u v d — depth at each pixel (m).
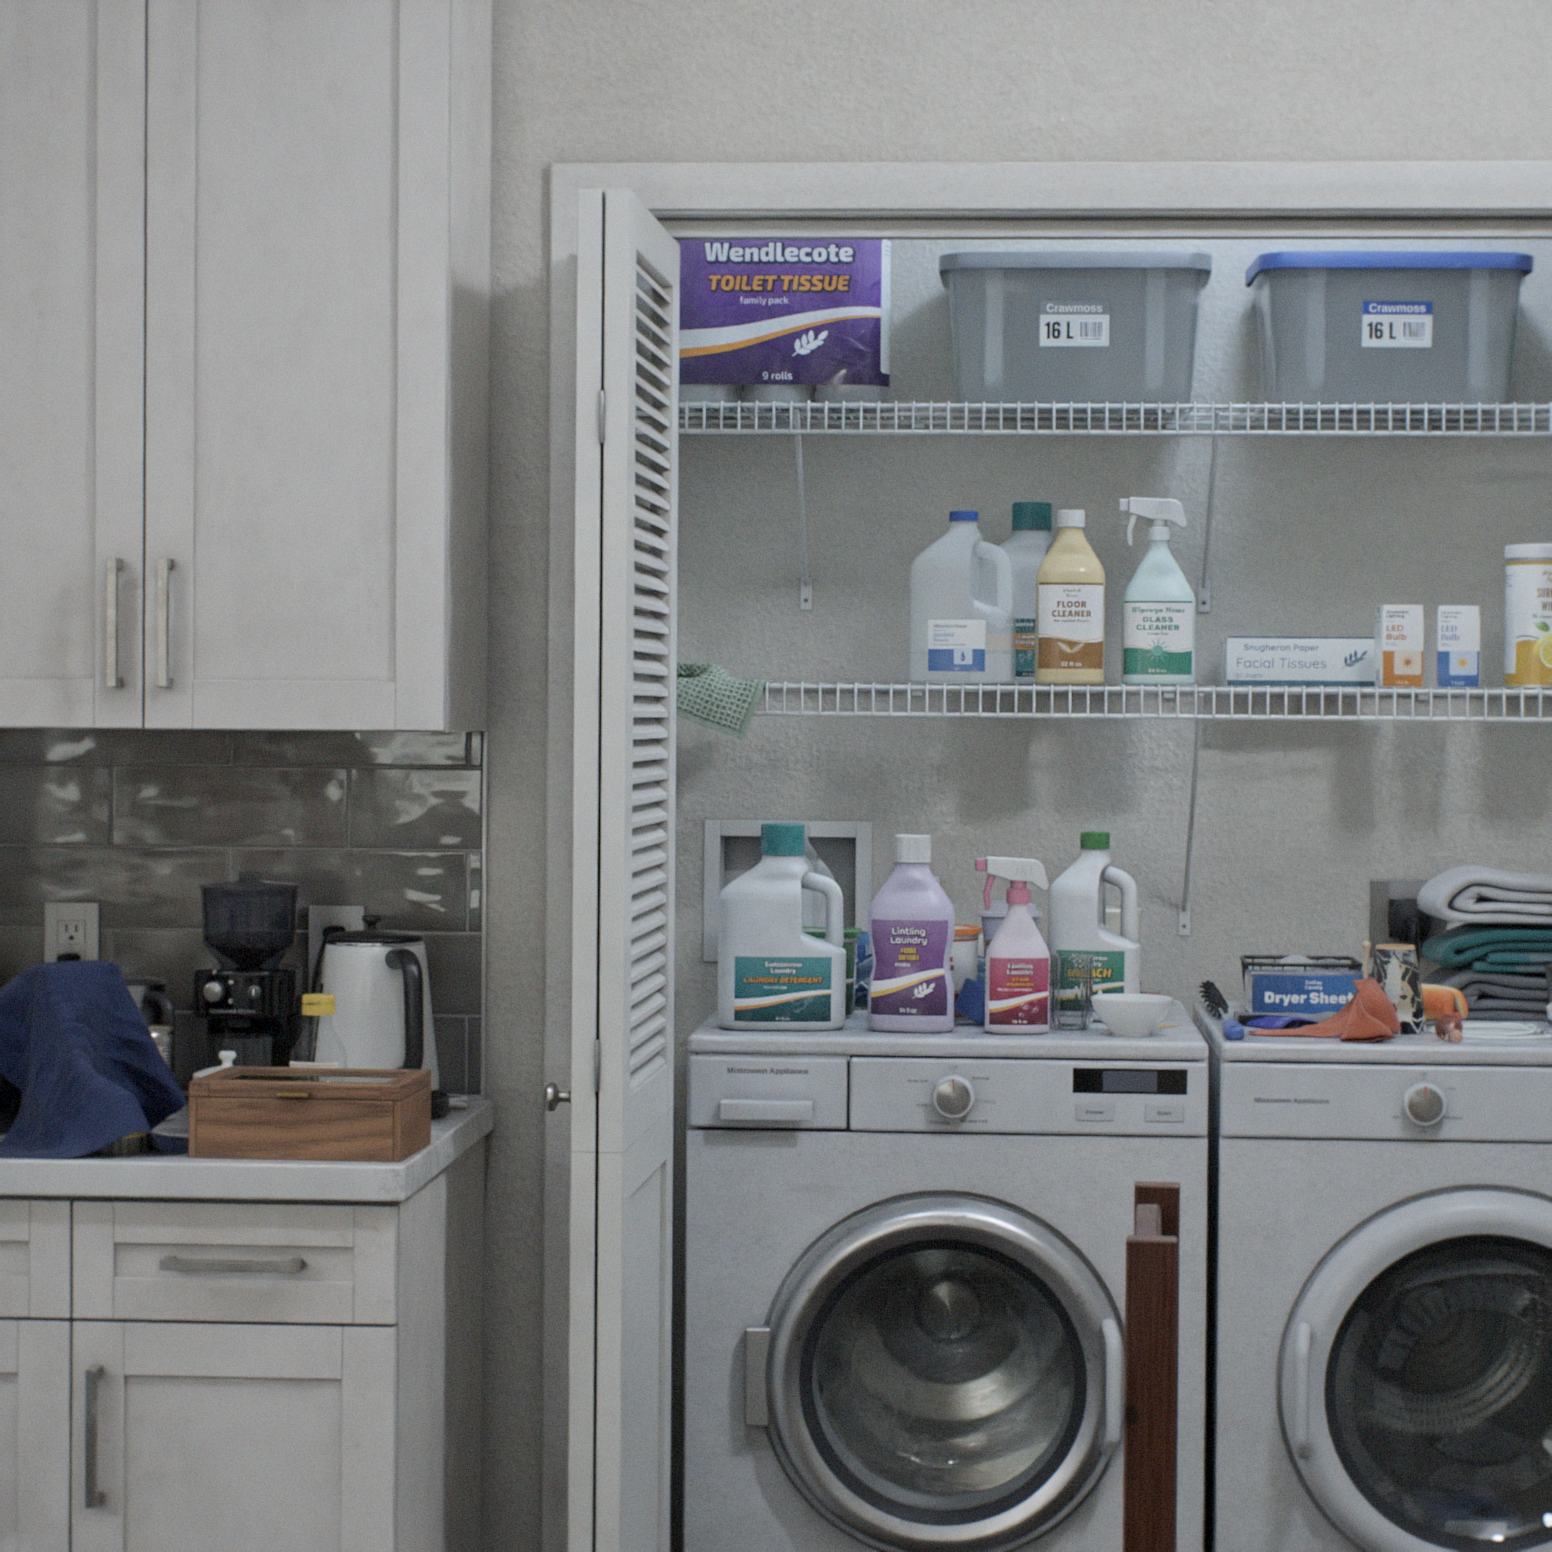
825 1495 4.489
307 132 4.015
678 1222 5.336
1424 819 5.251
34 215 4.037
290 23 4.013
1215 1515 4.513
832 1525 4.536
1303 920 5.266
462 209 4.108
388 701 4.016
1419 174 4.249
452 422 4.048
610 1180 3.944
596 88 4.325
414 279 4.004
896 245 5.284
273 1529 3.745
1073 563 4.942
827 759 5.307
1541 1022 4.833
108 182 4.025
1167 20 4.279
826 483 5.298
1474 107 4.257
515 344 4.338
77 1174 3.727
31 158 4.036
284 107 4.016
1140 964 5.283
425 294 4.004
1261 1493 4.499
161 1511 3.753
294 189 4.017
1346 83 4.266
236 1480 3.747
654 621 4.259
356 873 4.356
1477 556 5.238
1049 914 4.797
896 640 5.296
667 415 4.336
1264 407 4.966
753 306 5.106
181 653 4.030
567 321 4.319
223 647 4.033
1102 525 5.273
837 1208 4.527
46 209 4.036
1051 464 5.276
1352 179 4.254
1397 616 4.900
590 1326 3.948
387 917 4.355
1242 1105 4.487
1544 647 4.899
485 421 4.305
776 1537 4.540
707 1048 4.532
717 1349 4.540
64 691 4.040
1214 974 5.276
